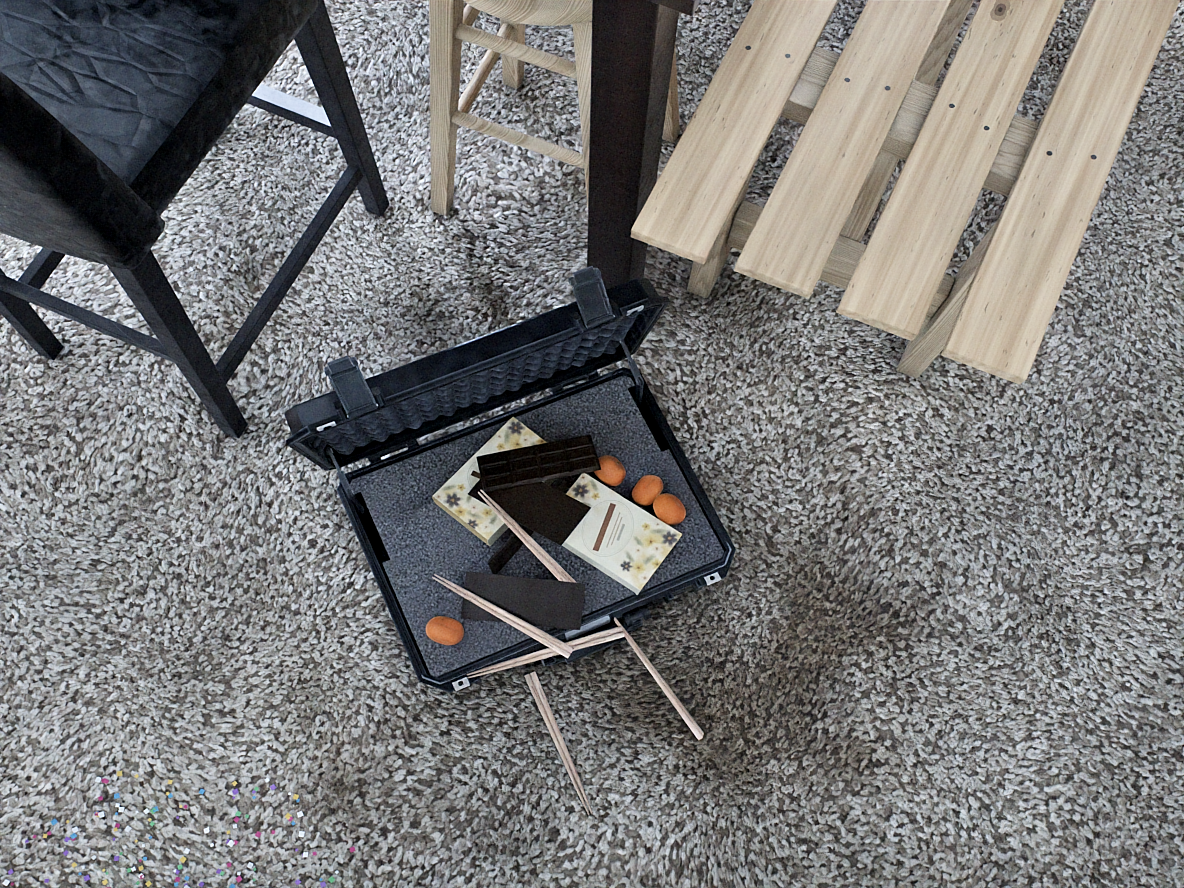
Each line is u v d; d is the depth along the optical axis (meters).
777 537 1.755
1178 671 1.698
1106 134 1.283
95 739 1.639
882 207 1.954
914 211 1.247
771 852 1.603
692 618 1.711
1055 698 1.681
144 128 1.253
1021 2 1.341
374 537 1.741
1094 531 1.767
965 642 1.706
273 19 1.333
